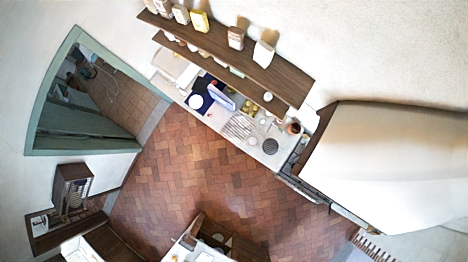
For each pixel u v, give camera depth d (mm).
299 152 1704
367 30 367
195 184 2499
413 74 322
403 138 411
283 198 2458
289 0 487
